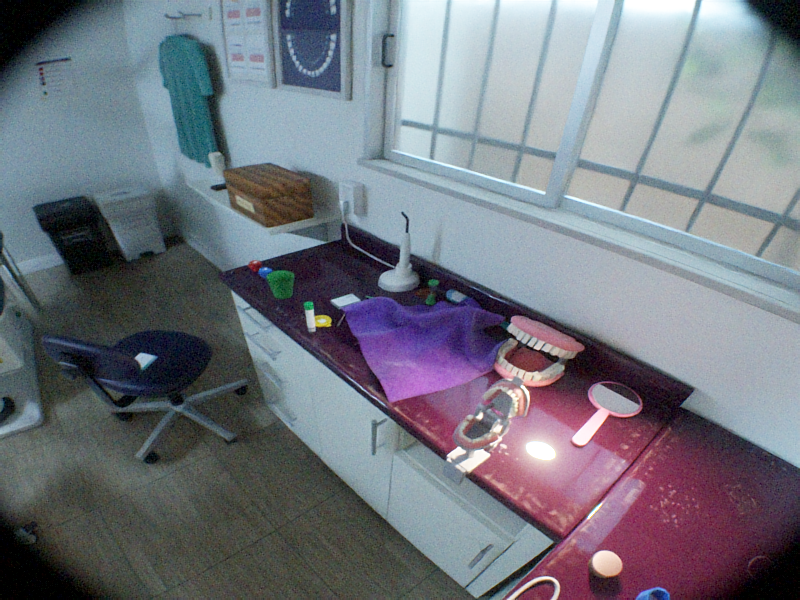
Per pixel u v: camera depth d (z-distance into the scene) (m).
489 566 0.926
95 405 1.727
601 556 0.554
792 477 0.689
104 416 1.681
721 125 0.650
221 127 1.805
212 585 1.146
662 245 0.804
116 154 2.605
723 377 0.773
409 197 1.166
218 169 1.680
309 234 1.526
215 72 1.614
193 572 1.175
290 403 1.438
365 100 1.102
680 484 0.685
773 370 0.696
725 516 0.626
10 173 2.237
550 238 0.911
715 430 0.794
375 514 1.411
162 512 1.344
